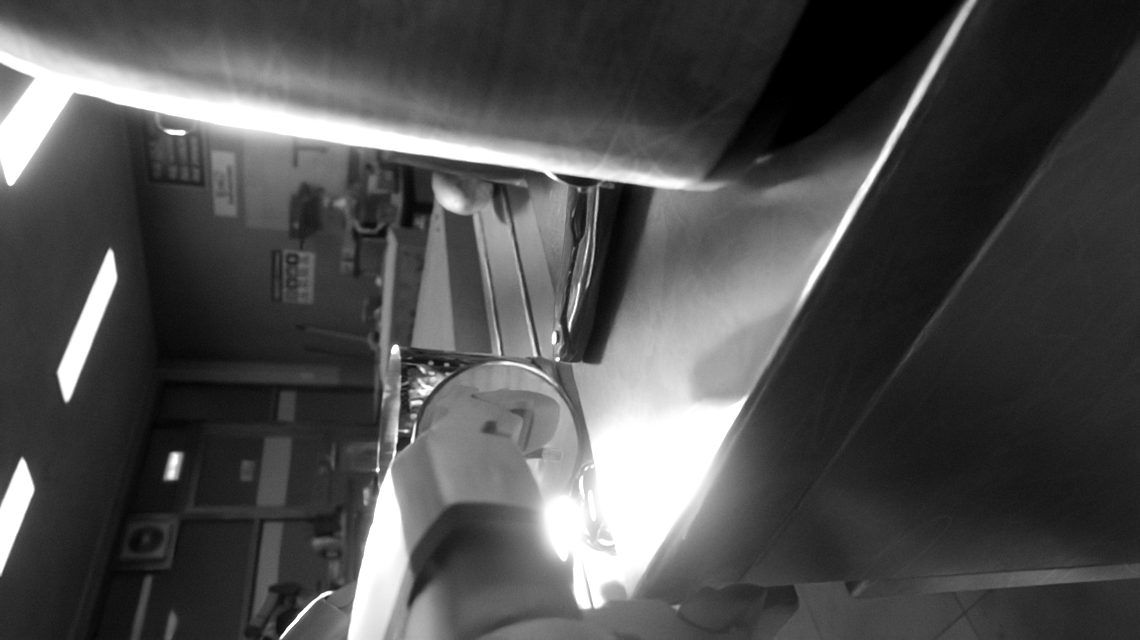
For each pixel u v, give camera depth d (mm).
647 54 175
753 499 254
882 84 173
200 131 6194
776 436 232
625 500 305
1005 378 237
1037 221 192
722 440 233
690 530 260
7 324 4180
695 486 248
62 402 5094
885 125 171
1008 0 147
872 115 175
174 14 155
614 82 180
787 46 179
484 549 178
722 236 241
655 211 294
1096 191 189
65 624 5454
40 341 4669
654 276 291
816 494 262
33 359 4577
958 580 343
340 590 547
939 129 165
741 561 283
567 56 173
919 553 311
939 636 1304
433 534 179
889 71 171
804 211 199
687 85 183
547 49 171
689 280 262
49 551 5045
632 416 303
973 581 347
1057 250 201
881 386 229
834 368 215
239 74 169
